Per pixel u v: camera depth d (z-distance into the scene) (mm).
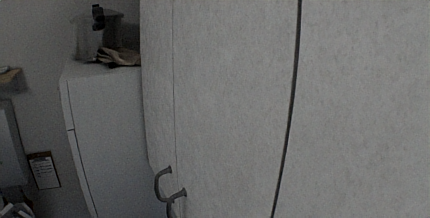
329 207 189
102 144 798
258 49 248
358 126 158
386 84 133
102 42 944
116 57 829
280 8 209
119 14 963
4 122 955
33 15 991
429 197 106
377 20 129
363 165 156
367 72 145
